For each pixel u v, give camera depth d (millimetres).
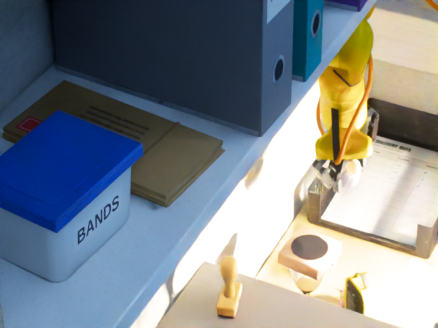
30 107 1427
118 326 1167
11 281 1211
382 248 2393
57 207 1168
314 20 1476
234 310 1972
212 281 2052
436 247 2394
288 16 1394
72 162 1223
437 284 2307
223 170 1353
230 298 1990
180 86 1431
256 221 2289
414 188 2534
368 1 1665
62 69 1514
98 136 1258
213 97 1413
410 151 2637
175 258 1255
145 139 1375
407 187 2537
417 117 2646
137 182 1312
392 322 2229
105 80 1485
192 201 1310
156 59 1433
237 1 1344
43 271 1202
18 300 1189
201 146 1364
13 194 1184
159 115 1439
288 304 2006
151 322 1955
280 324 1969
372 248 2394
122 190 1250
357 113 1961
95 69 1487
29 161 1225
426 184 2544
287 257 2109
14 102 1462
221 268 1965
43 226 1164
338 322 1972
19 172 1211
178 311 1995
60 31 1491
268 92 1391
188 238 1275
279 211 2391
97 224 1225
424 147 2650
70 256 1199
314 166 2079
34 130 1269
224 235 2160
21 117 1411
